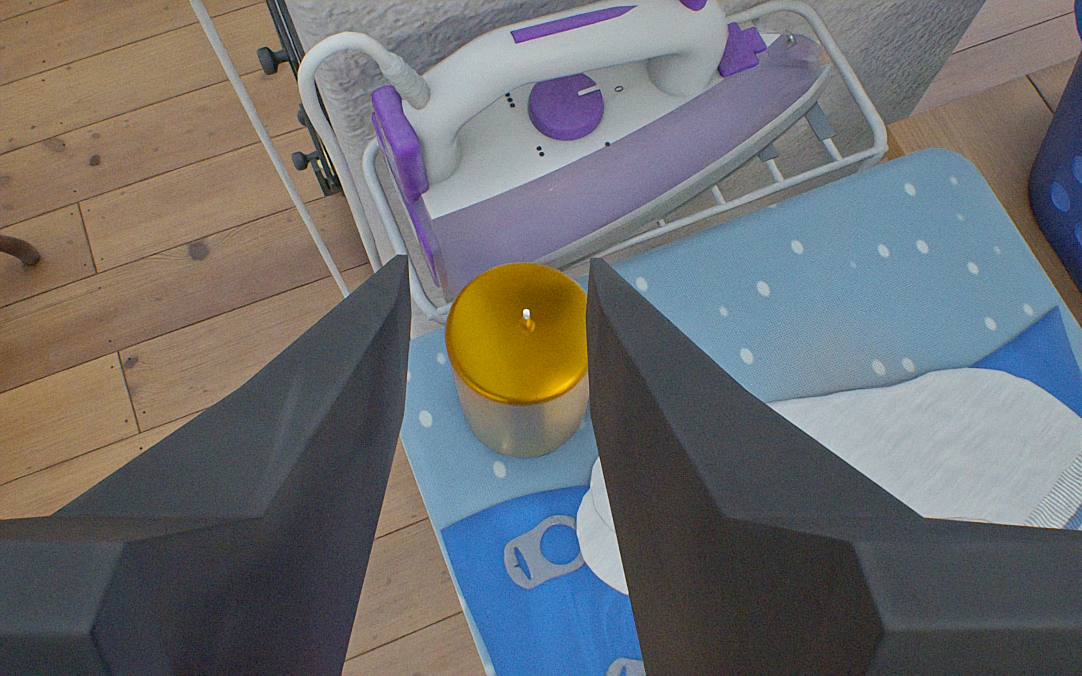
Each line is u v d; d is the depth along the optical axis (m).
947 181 0.550
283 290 1.490
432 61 0.558
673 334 0.104
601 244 0.540
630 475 0.104
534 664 0.450
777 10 0.604
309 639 0.089
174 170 1.564
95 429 1.406
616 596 0.462
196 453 0.080
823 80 0.571
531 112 0.484
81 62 1.637
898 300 0.523
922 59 0.825
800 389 0.504
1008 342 0.515
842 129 0.896
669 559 0.091
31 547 0.051
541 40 0.424
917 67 0.836
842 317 0.519
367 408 0.102
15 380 1.431
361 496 0.103
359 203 0.502
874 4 0.704
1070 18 1.706
